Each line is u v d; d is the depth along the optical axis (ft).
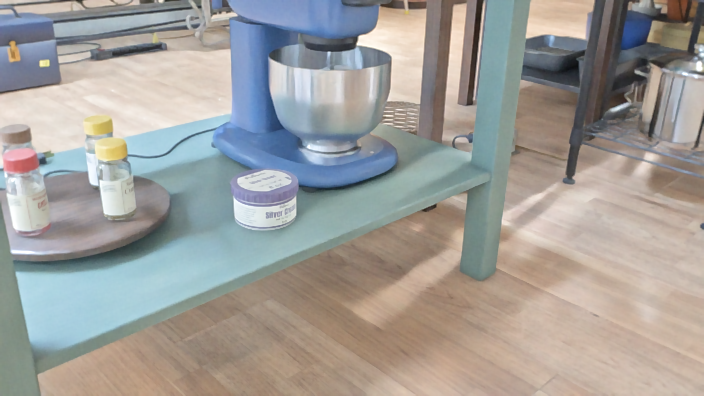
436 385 3.213
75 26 10.130
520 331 3.629
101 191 2.853
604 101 6.626
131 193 2.897
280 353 3.407
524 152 6.173
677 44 8.261
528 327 3.665
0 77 7.381
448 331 3.613
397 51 9.986
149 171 3.674
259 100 3.875
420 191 3.516
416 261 4.293
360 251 4.395
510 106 3.694
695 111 4.846
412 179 3.661
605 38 6.110
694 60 4.899
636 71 5.283
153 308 2.480
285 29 3.510
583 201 5.206
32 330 2.340
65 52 9.399
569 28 12.100
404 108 6.083
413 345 3.494
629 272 4.232
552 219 4.902
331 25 3.260
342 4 3.218
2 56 7.329
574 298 3.942
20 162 2.627
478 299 3.907
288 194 3.045
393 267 4.217
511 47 3.519
